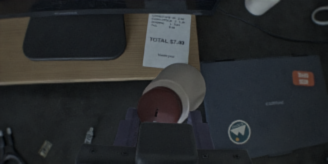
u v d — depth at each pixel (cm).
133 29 50.0
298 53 59.4
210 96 55.3
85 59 47.1
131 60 48.6
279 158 55.4
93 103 55.5
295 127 55.1
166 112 22.9
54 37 47.3
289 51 61.4
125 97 56.3
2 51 47.3
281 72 57.7
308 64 58.7
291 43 62.0
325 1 66.1
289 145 54.1
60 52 46.7
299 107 56.2
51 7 40.7
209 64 56.9
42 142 52.8
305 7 64.9
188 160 13.3
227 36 61.0
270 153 53.5
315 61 59.1
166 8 43.0
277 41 61.8
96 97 55.8
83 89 56.0
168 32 50.2
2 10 39.7
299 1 65.2
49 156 52.3
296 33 62.8
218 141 53.4
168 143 14.2
